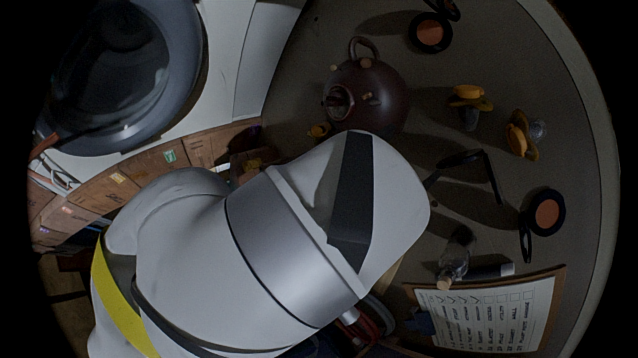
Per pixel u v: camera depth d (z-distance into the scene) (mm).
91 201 250
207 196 76
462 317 209
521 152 96
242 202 57
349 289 52
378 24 178
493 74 105
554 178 78
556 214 78
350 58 151
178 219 59
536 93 71
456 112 161
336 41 245
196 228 56
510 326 123
